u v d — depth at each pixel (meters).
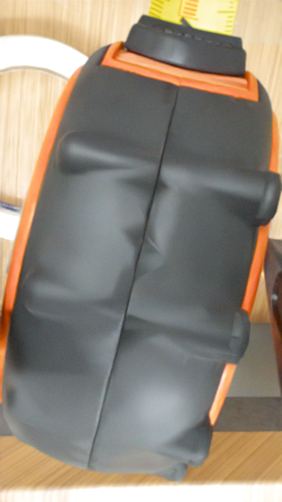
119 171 0.086
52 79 0.378
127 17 0.372
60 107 0.097
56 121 0.095
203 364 0.088
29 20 0.367
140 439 0.094
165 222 0.085
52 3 0.365
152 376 0.088
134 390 0.088
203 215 0.086
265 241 0.092
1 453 0.341
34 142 0.388
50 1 0.365
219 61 0.105
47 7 0.366
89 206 0.086
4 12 0.364
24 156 0.390
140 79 0.093
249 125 0.093
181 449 0.094
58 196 0.087
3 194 0.396
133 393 0.089
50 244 0.086
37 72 0.376
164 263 0.084
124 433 0.093
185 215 0.085
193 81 0.094
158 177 0.086
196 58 0.104
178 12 0.152
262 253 0.092
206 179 0.086
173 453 0.094
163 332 0.085
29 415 0.094
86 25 0.371
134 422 0.091
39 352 0.089
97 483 0.326
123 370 0.087
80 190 0.086
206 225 0.086
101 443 0.095
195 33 0.116
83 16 0.369
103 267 0.085
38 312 0.086
